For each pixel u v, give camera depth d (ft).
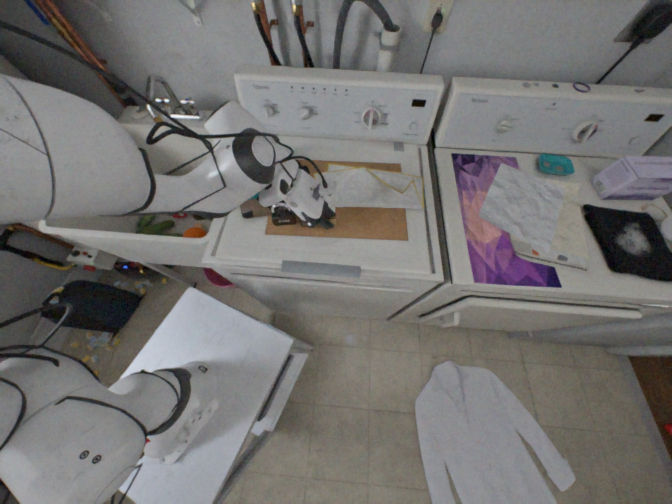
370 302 3.101
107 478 0.932
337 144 2.755
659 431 4.040
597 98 2.353
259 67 2.502
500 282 2.075
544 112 2.467
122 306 4.531
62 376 1.072
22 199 0.538
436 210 2.621
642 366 4.476
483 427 4.024
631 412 4.156
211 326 2.291
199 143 3.393
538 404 4.197
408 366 4.445
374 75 2.454
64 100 0.596
